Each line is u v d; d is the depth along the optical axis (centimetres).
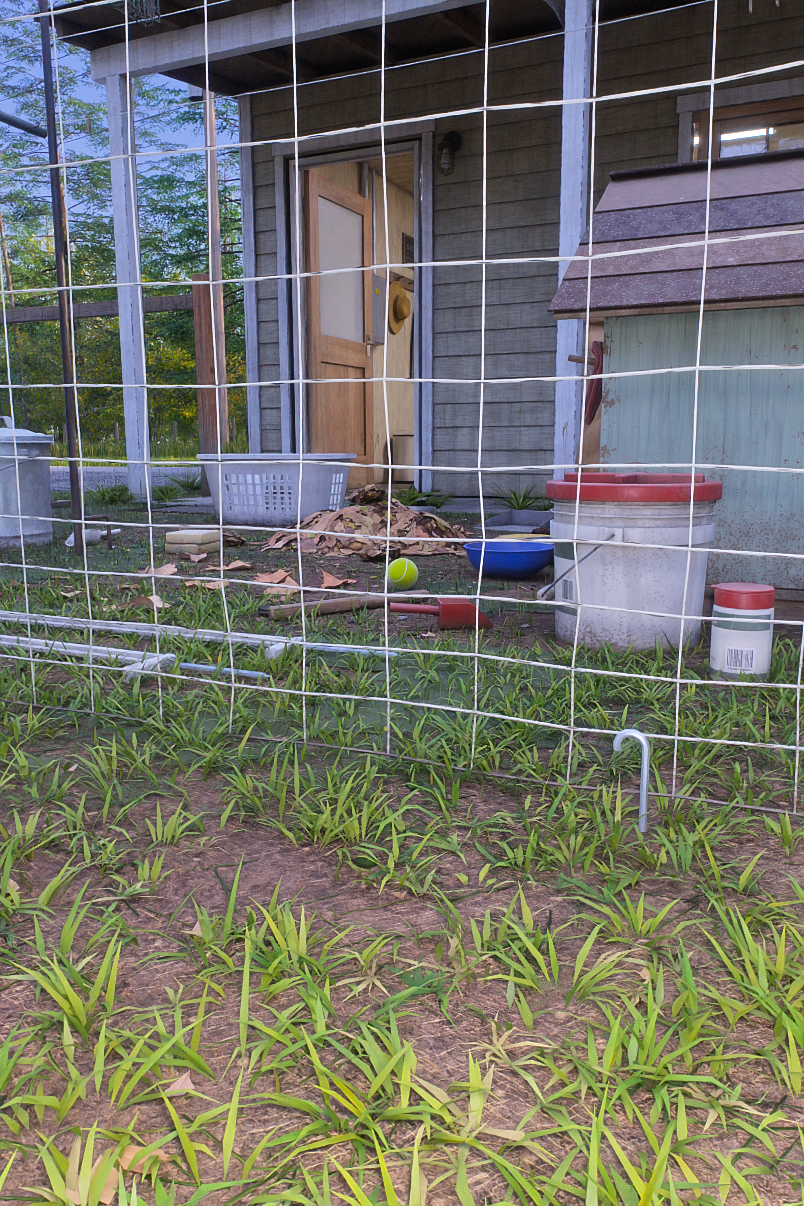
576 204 366.4
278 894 59.4
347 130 74.7
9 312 603.4
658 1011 46.3
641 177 181.2
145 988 49.1
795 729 93.8
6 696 99.5
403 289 744.4
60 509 432.3
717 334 146.9
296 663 123.2
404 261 752.0
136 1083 41.7
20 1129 38.9
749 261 144.5
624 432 155.5
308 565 226.4
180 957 50.4
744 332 145.2
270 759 83.3
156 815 71.4
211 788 77.2
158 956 52.1
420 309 529.9
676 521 124.9
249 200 560.2
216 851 65.7
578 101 67.7
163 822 70.9
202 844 66.9
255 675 112.3
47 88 227.6
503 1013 46.8
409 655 126.6
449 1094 40.9
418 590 170.8
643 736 67.8
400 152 520.5
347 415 620.0
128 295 465.8
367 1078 42.0
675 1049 44.0
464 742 85.3
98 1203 35.0
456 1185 35.1
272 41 412.7
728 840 67.3
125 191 456.9
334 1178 36.3
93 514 401.5
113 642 136.8
